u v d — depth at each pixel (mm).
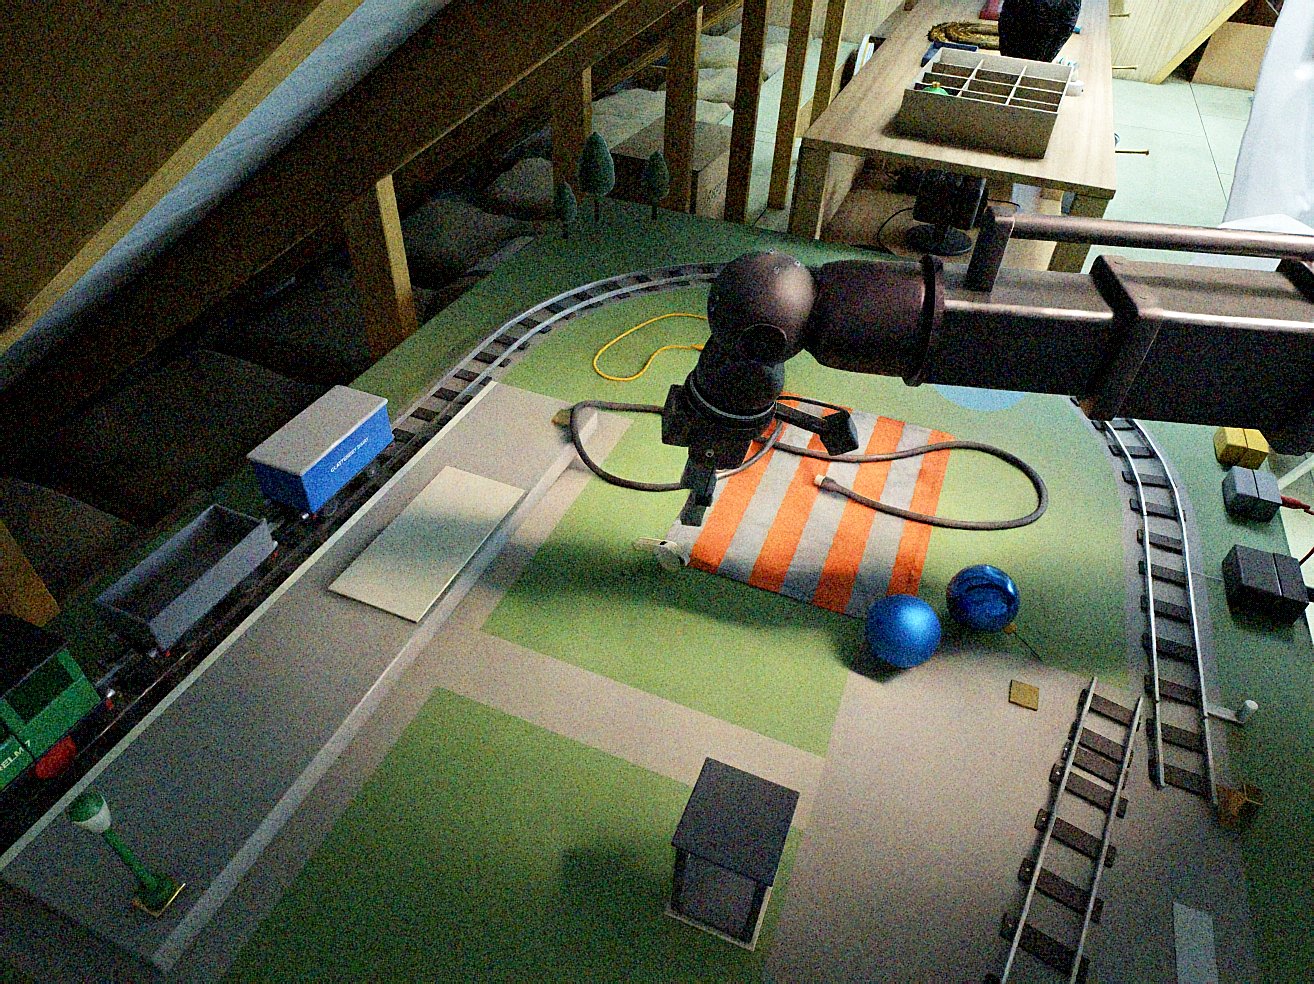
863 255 1274
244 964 498
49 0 314
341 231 1932
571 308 1096
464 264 2755
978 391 1001
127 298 1405
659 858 557
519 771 601
